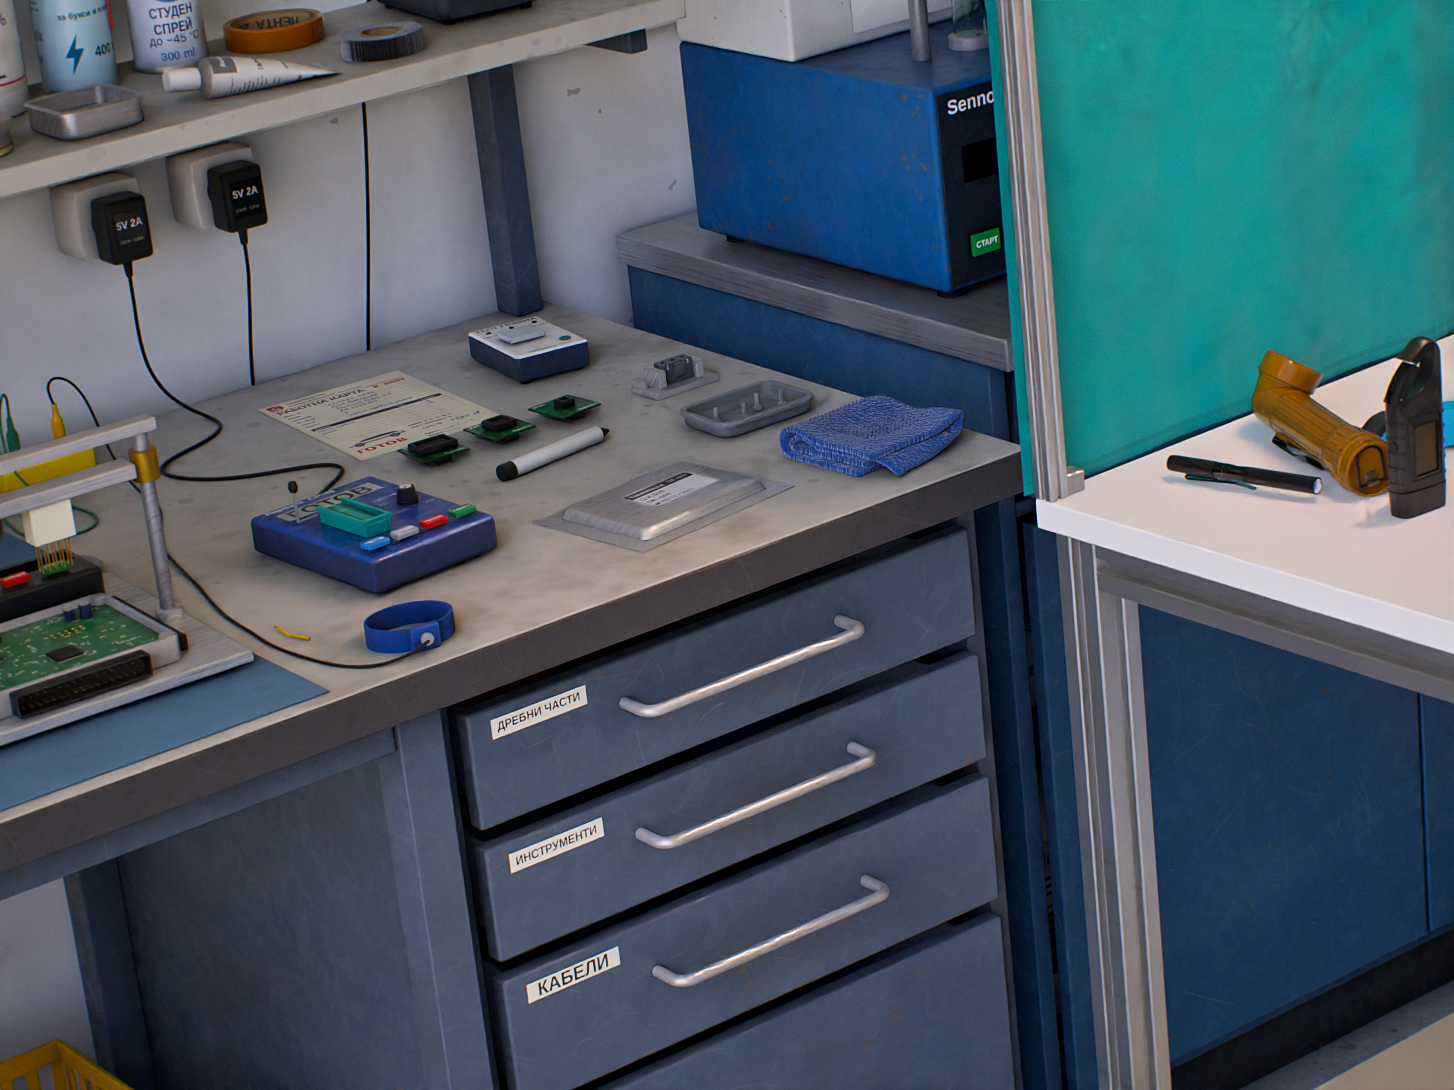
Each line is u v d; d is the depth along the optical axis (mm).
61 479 2786
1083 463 3023
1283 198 3104
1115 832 3051
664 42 3708
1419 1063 3308
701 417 3200
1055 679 3393
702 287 3616
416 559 2921
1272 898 3642
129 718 2721
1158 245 3029
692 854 3008
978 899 3218
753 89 3494
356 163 3520
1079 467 3022
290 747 2700
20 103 3112
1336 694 3633
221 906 3260
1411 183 3200
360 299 3556
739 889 3048
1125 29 2951
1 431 3191
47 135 3034
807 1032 3129
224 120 3047
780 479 3075
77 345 3382
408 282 3585
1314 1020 3814
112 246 3286
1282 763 3607
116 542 3099
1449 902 3810
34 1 3146
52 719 2701
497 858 2888
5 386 3347
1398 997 3889
